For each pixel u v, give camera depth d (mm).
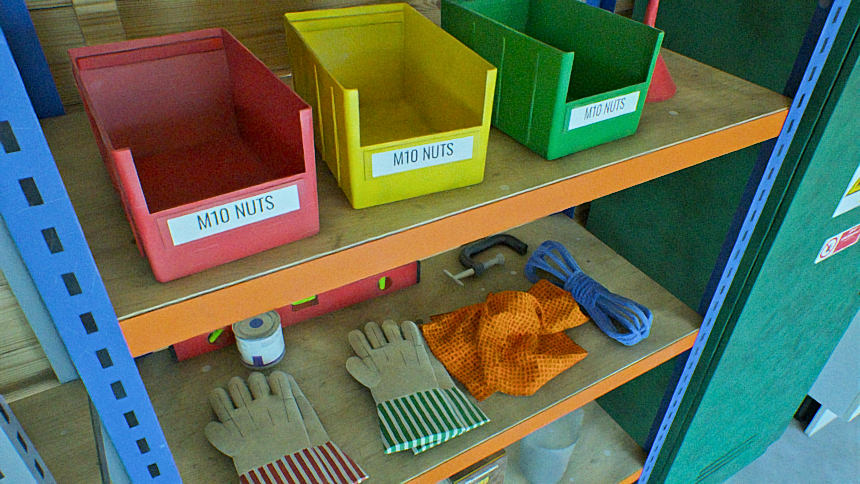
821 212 1079
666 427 1257
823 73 889
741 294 1134
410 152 571
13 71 338
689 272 1219
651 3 792
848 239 1231
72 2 690
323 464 818
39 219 388
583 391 958
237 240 509
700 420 1364
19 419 882
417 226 573
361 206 587
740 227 980
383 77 769
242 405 875
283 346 990
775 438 1865
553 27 806
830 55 874
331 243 545
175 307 479
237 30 843
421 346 982
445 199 609
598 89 770
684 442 1390
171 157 653
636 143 721
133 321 466
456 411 896
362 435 877
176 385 940
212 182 615
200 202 470
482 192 622
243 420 854
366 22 714
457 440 875
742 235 951
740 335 1202
